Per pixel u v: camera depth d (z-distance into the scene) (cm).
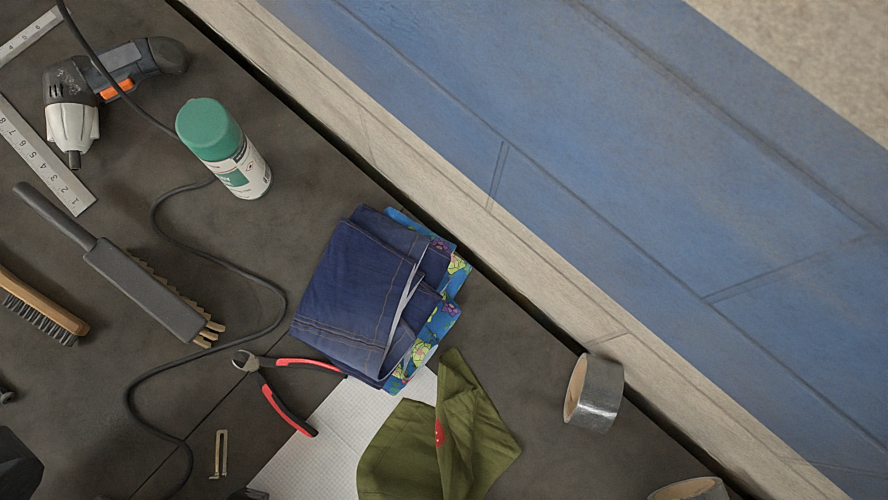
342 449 85.0
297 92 93.3
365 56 60.5
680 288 50.6
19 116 95.3
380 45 55.6
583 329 82.6
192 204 92.6
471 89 49.3
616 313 67.4
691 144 34.6
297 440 85.2
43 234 91.4
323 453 84.8
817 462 59.4
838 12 22.5
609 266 58.0
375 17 51.6
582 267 63.6
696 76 30.1
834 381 44.4
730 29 26.5
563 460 85.0
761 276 40.3
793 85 26.4
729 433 72.4
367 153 91.9
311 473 84.3
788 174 30.9
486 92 47.8
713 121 31.8
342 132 92.8
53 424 85.5
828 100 25.8
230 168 80.8
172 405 86.2
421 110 61.2
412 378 87.1
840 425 49.4
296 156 94.4
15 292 86.9
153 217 91.5
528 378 87.3
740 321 47.5
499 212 68.9
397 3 46.8
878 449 47.9
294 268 90.6
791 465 65.5
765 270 39.4
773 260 37.8
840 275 34.3
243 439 85.2
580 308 75.8
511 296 98.2
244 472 84.3
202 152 75.1
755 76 27.5
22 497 76.1
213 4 87.8
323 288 85.5
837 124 26.4
